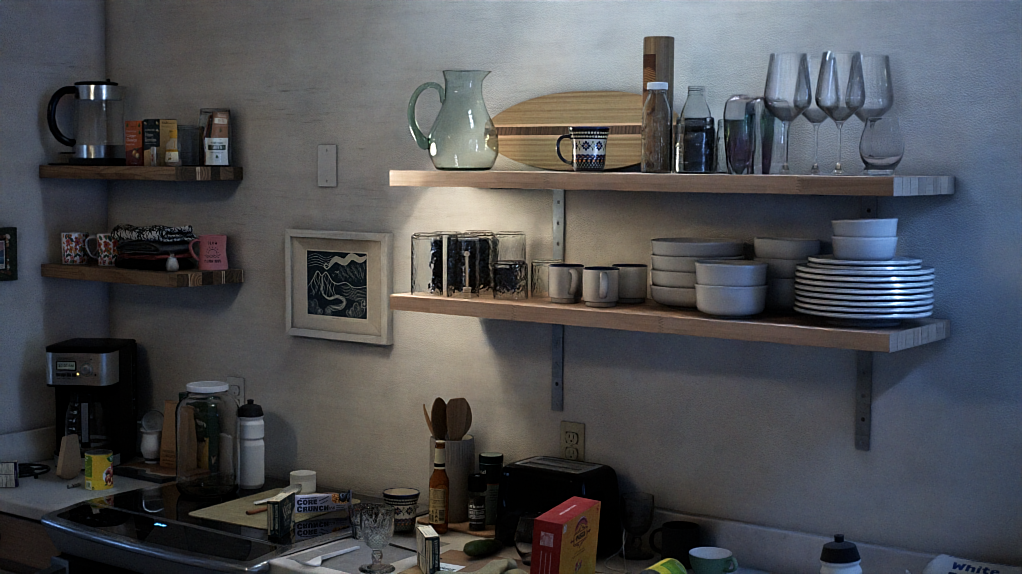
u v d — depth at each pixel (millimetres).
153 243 4200
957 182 3009
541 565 2897
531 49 3620
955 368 3036
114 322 4643
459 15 3747
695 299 3152
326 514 3765
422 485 3922
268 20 4153
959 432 3040
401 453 3959
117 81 4560
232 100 4261
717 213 3343
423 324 3884
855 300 2870
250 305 4270
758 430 3316
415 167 3866
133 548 3529
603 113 3474
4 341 4352
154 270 4208
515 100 3659
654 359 3467
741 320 2995
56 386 4297
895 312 2836
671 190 3037
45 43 4409
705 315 3088
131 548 3534
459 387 3825
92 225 4584
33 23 4372
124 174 4180
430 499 3613
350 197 4010
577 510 2980
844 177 2809
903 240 3085
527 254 3667
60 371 4291
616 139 3439
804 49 3191
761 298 3015
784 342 2906
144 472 4242
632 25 3444
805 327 2878
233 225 4291
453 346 3828
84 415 4278
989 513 3013
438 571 3200
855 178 2796
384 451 3995
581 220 3565
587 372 3583
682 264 3153
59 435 4403
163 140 4214
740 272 2985
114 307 4638
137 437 4580
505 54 3669
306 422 4165
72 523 3714
